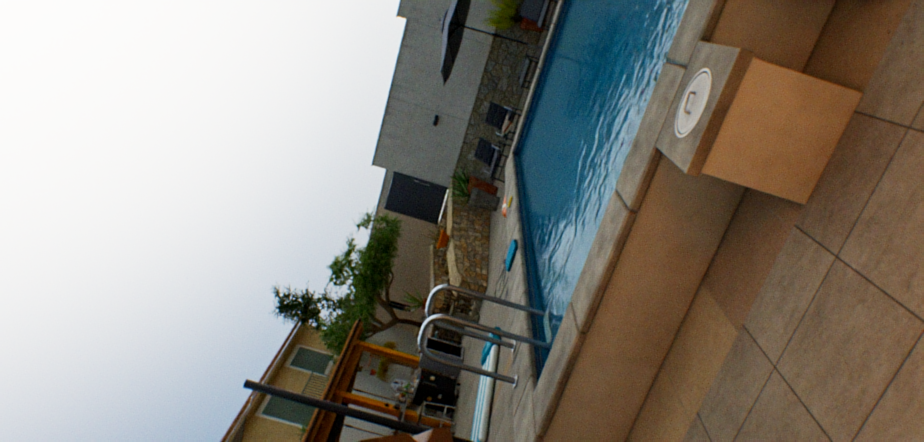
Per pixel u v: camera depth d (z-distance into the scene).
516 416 3.800
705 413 2.512
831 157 2.165
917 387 1.544
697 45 2.465
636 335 3.006
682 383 2.782
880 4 2.138
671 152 2.408
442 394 11.132
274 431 18.191
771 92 2.103
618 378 3.098
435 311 13.832
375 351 12.646
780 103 2.114
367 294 15.856
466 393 10.217
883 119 1.953
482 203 14.220
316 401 5.057
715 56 2.240
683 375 2.794
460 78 16.948
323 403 5.061
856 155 2.034
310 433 9.415
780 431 2.016
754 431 2.154
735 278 2.582
